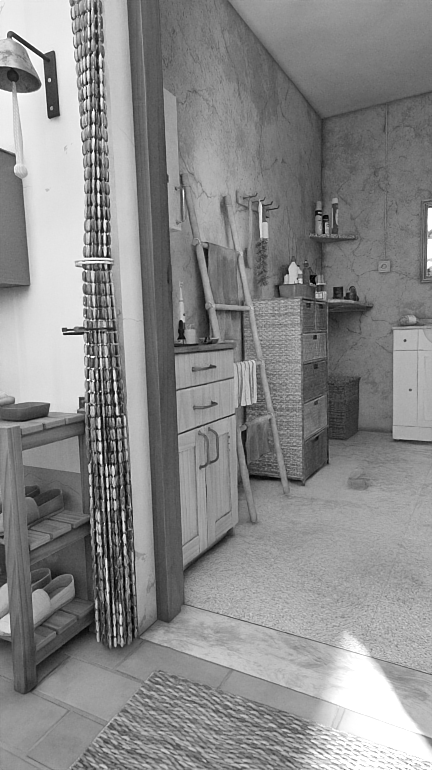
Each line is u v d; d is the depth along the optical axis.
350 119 3.935
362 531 2.108
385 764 0.994
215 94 2.486
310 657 1.317
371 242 3.957
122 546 1.337
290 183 3.450
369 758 1.008
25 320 1.508
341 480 2.816
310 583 1.692
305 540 2.034
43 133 1.390
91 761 1.021
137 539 1.413
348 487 2.690
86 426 1.308
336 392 3.800
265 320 2.735
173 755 1.029
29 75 1.283
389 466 3.071
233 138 2.670
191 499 1.758
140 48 1.318
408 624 1.451
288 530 2.139
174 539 1.501
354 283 4.053
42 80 1.371
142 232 1.379
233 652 1.346
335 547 1.962
